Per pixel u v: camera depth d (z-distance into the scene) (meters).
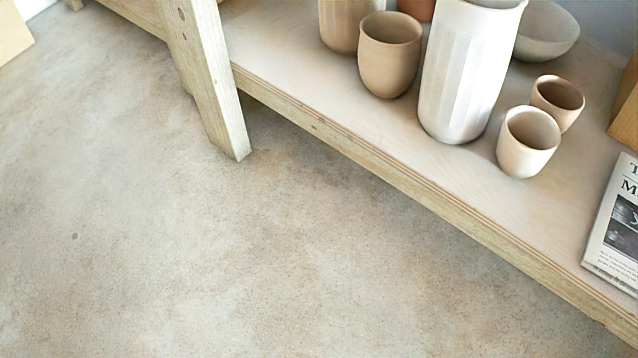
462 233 0.678
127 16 0.969
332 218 0.702
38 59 1.038
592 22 0.681
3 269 0.641
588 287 0.392
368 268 0.647
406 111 0.538
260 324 0.596
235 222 0.701
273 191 0.737
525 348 0.556
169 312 0.606
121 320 0.595
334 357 0.565
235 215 0.709
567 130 0.517
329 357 0.566
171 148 0.803
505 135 0.435
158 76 0.941
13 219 0.708
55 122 0.868
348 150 0.555
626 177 0.445
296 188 0.740
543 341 0.560
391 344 0.574
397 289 0.625
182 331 0.588
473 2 0.424
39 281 0.630
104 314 0.600
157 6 0.718
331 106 0.546
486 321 0.586
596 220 0.415
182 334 0.585
